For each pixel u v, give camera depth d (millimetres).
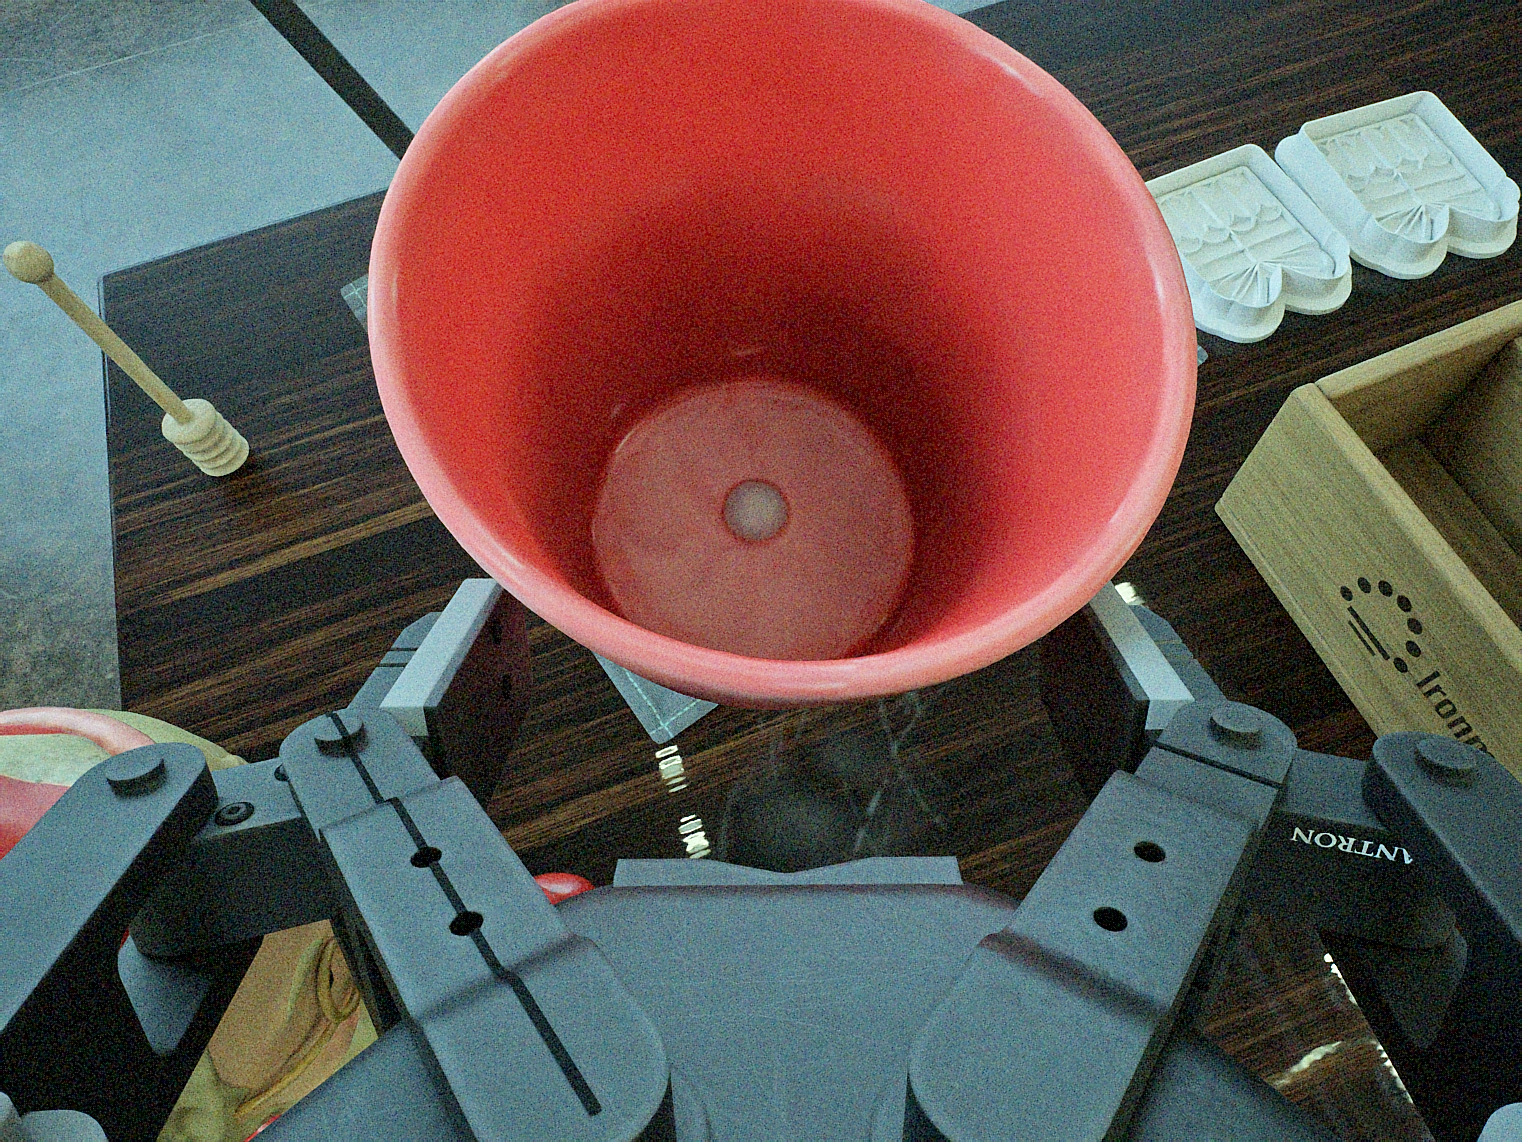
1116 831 80
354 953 91
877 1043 69
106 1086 81
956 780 312
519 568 110
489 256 143
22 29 1802
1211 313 380
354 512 372
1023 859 299
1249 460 316
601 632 108
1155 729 110
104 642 1224
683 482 209
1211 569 337
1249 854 84
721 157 162
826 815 309
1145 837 79
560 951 67
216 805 100
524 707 146
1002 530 163
